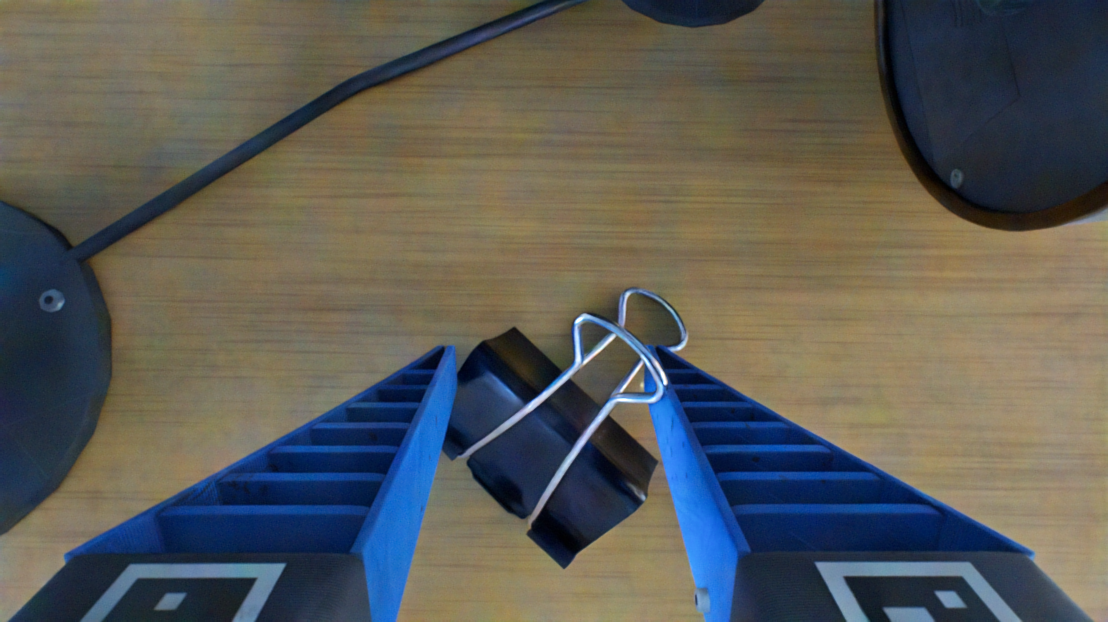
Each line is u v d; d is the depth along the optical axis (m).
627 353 0.171
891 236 0.178
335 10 0.191
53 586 0.070
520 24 0.184
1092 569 0.161
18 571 0.159
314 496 0.091
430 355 0.140
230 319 0.172
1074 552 0.162
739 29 0.190
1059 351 0.172
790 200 0.180
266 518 0.083
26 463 0.159
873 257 0.177
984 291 0.175
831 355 0.171
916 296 0.175
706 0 0.189
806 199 0.180
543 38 0.189
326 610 0.067
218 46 0.188
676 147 0.183
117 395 0.168
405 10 0.191
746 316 0.173
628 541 0.162
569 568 0.160
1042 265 0.177
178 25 0.189
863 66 0.188
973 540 0.080
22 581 0.159
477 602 0.159
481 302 0.174
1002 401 0.169
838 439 0.167
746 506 0.084
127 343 0.171
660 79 0.187
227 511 0.083
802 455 0.099
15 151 0.181
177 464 0.165
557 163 0.182
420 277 0.175
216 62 0.187
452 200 0.179
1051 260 0.177
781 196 0.180
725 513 0.082
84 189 0.179
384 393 0.122
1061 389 0.170
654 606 0.159
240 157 0.175
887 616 0.065
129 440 0.166
